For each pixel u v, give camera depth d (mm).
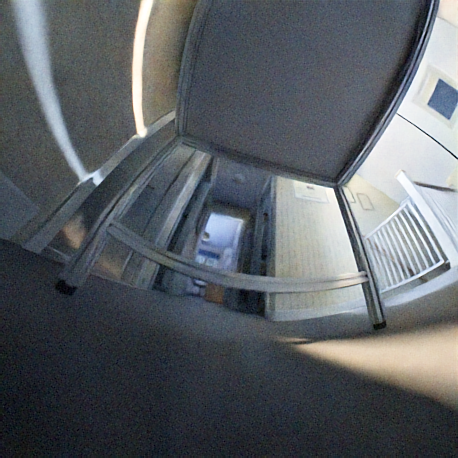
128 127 445
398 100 512
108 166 336
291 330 296
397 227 1695
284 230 1352
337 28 444
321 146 651
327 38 461
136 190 312
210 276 222
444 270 841
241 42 468
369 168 2601
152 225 792
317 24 441
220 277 233
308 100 561
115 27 234
